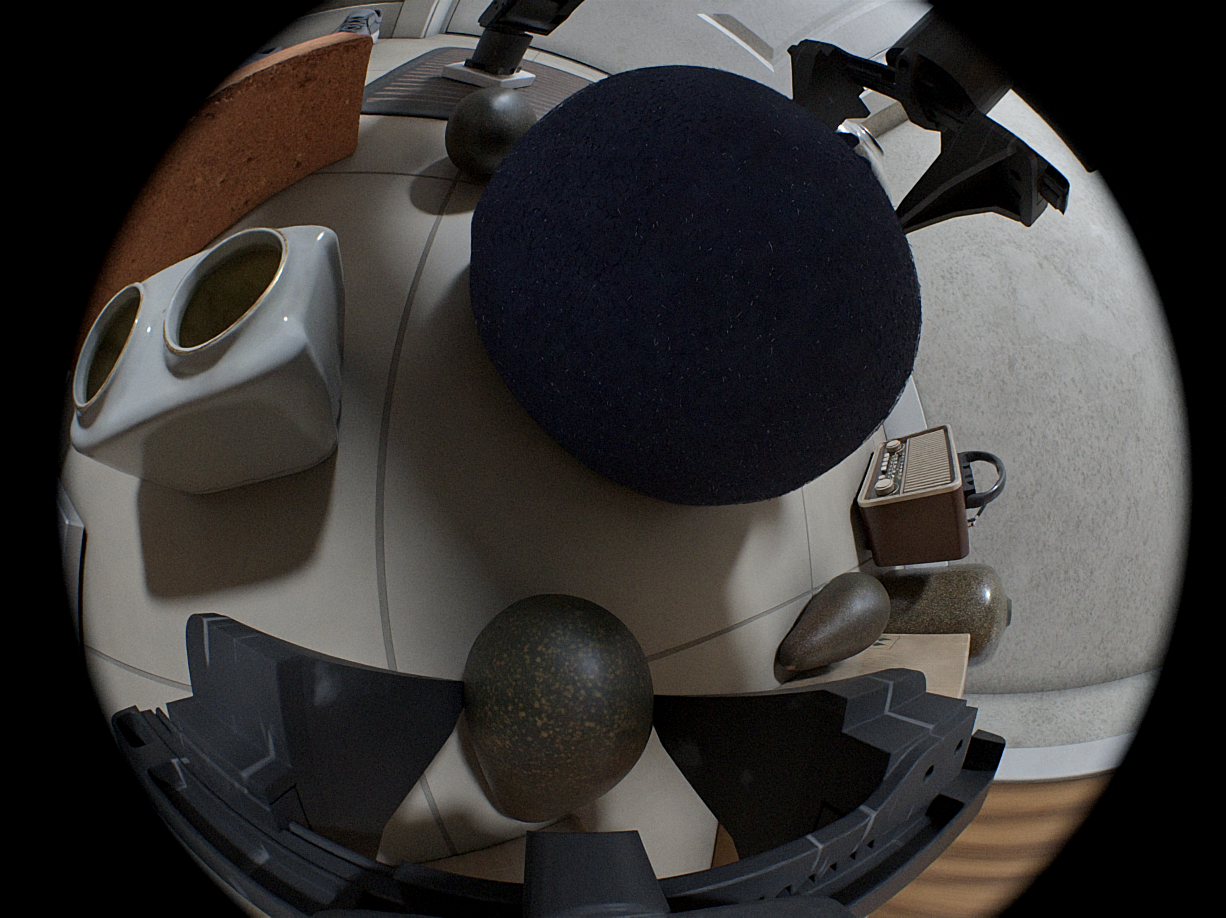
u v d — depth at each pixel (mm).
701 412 90
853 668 209
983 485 343
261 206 66
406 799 80
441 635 111
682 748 74
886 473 338
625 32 230
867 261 55
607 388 93
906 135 273
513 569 132
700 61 299
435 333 130
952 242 308
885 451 391
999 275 245
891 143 318
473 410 135
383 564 104
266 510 79
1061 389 188
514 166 71
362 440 107
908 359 80
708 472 112
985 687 275
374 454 109
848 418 88
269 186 61
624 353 83
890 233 56
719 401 86
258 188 54
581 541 151
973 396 350
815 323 66
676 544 181
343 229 103
